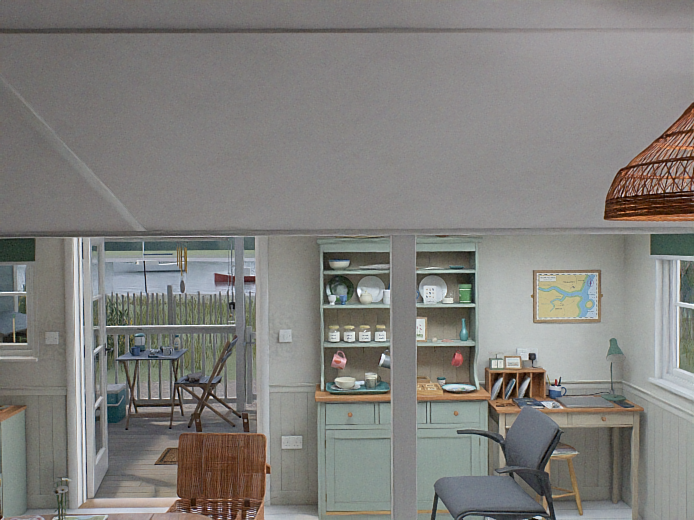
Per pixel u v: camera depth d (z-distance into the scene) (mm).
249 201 2070
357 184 1937
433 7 1124
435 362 4556
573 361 4615
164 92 1395
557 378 4616
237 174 1849
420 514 4226
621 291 4609
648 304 4249
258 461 3035
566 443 4621
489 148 1697
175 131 1578
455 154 1732
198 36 1180
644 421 4299
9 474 4277
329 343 4379
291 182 1914
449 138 1635
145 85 1366
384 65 1302
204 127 1559
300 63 1291
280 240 4552
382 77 1346
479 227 2371
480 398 4179
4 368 4537
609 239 4597
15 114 1483
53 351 4541
